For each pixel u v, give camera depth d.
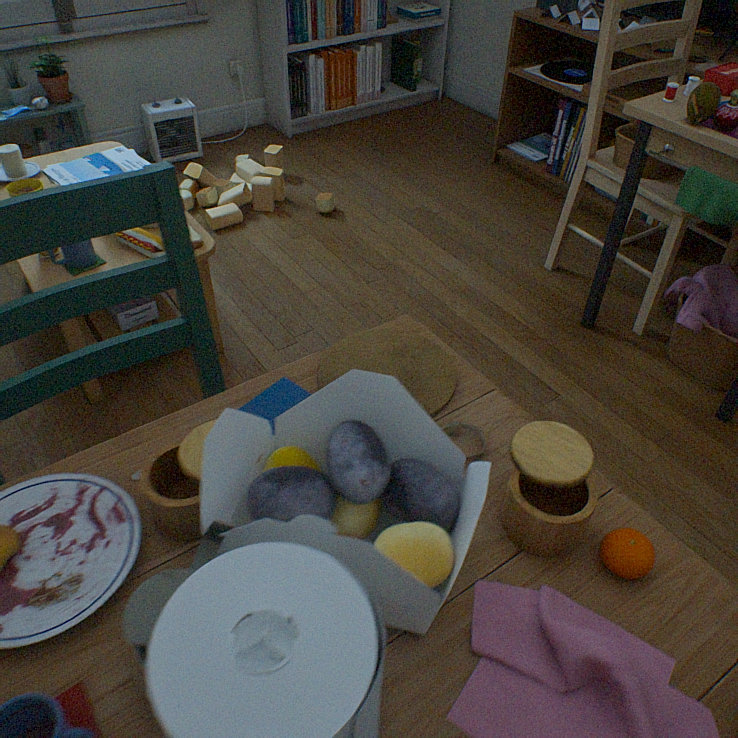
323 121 3.382
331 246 2.537
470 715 0.568
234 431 0.646
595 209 2.752
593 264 2.478
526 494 0.739
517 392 1.949
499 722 0.564
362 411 0.676
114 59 2.849
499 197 2.864
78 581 0.647
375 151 3.193
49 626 0.603
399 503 0.637
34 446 1.758
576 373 2.017
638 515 0.728
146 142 3.121
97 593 0.628
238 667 0.396
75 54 2.752
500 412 0.844
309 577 0.444
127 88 2.948
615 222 1.921
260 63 3.241
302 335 2.130
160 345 1.043
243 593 0.433
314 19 3.070
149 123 2.883
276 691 0.387
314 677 0.394
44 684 0.582
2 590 0.638
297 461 0.683
